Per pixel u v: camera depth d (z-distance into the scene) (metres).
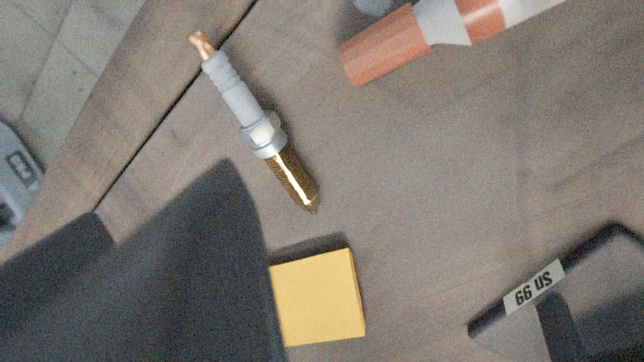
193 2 0.127
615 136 0.123
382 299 0.185
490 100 0.125
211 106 0.147
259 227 0.071
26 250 0.067
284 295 0.187
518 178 0.138
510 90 0.122
